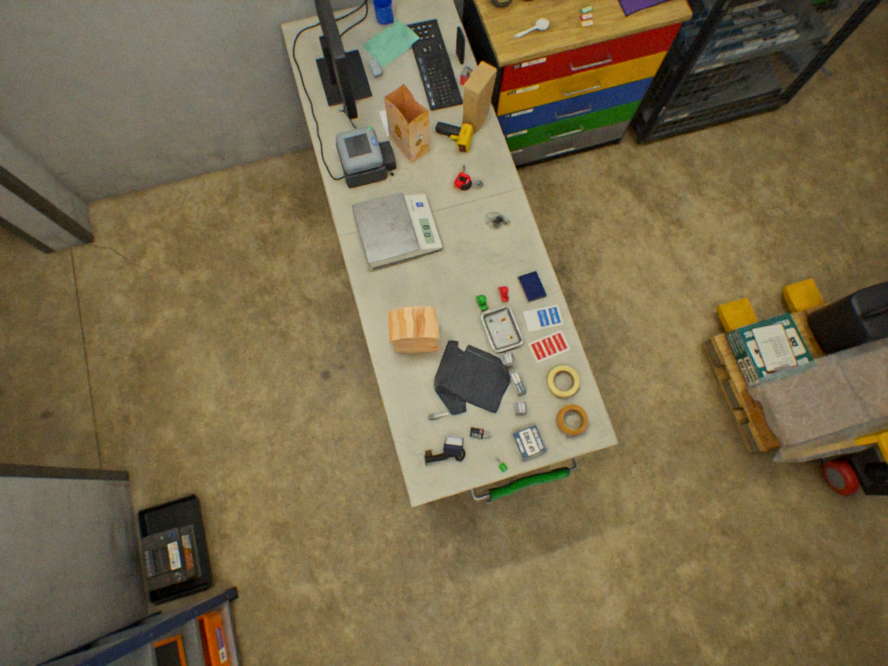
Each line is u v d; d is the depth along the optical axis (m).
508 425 2.025
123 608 2.492
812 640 2.666
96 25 2.249
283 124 3.090
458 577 2.725
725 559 2.757
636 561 2.751
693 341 3.047
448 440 1.982
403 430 2.017
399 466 2.861
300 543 2.760
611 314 3.084
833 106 3.446
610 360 3.016
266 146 3.221
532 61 2.421
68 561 2.223
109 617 2.378
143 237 3.183
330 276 3.130
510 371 2.077
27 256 3.147
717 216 3.245
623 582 2.725
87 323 3.047
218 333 3.038
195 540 2.748
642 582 2.726
